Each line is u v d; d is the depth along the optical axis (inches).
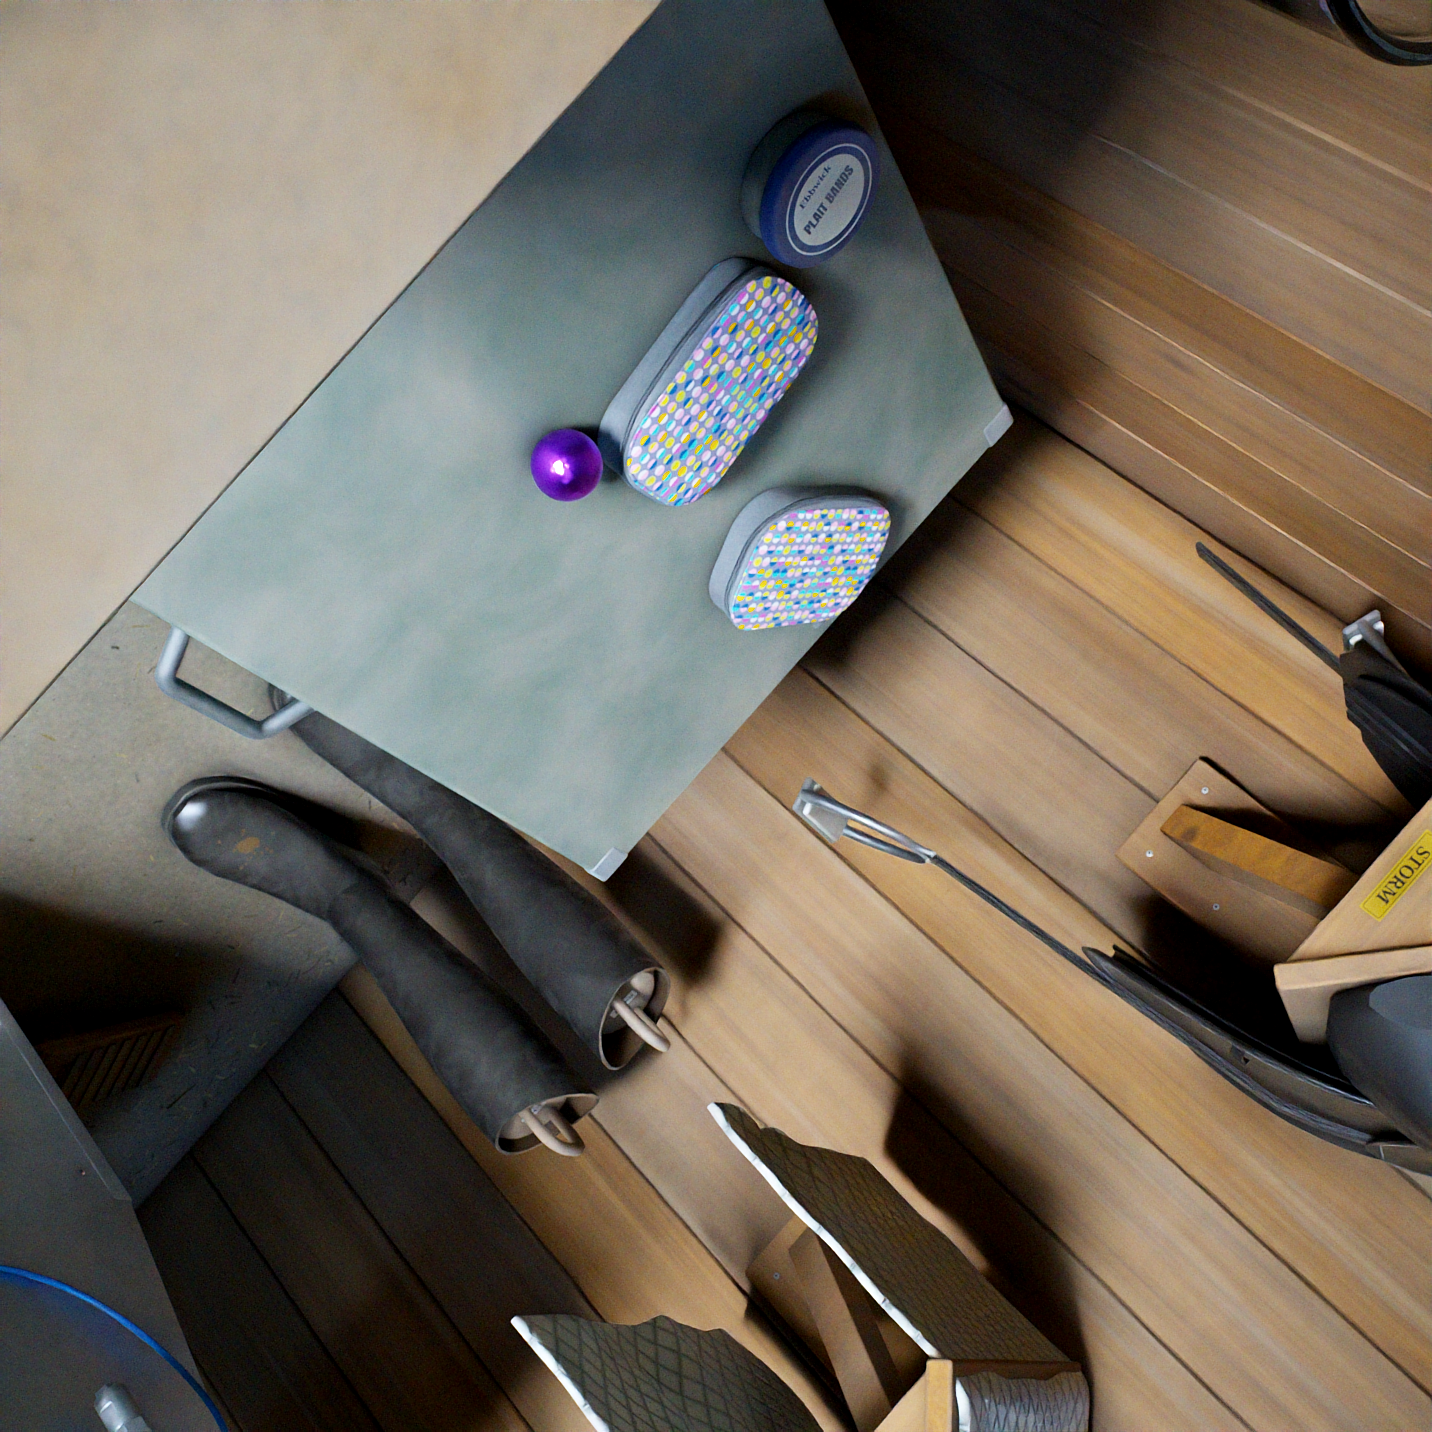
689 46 35.35
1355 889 48.23
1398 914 47.58
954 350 49.04
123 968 73.37
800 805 66.52
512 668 43.80
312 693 39.25
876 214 42.88
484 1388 74.69
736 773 80.67
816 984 75.52
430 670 41.63
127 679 63.82
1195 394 63.49
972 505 80.95
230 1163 83.52
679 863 80.16
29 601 14.82
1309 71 40.71
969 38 52.90
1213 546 75.73
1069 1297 67.08
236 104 13.36
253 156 13.73
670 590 46.52
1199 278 54.80
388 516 37.52
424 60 14.29
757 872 78.47
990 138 58.01
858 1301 65.24
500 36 14.66
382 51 13.96
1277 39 40.60
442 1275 77.32
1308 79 41.01
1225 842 65.34
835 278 43.30
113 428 14.36
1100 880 72.37
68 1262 49.45
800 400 45.39
